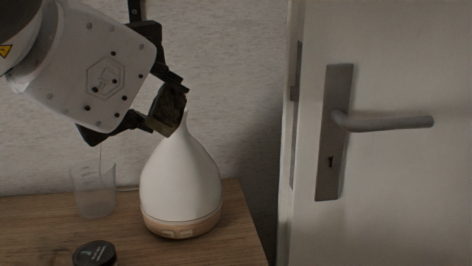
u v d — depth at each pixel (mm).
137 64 383
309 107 594
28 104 708
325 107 591
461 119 649
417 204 704
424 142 655
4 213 697
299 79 579
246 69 751
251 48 736
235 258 593
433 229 735
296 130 609
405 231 725
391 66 591
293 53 584
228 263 583
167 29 698
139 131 763
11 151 736
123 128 429
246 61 745
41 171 761
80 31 333
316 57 565
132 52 374
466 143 670
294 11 560
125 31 362
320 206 670
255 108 785
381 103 612
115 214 695
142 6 676
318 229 689
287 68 593
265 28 726
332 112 592
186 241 629
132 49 373
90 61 348
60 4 330
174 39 707
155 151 618
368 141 635
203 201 610
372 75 591
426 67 601
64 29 324
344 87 583
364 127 548
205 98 759
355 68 582
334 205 674
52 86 336
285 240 719
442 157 673
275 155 834
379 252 734
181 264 581
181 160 599
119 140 763
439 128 649
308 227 683
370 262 740
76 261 533
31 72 317
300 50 566
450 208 721
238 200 735
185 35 707
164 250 609
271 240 921
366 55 577
